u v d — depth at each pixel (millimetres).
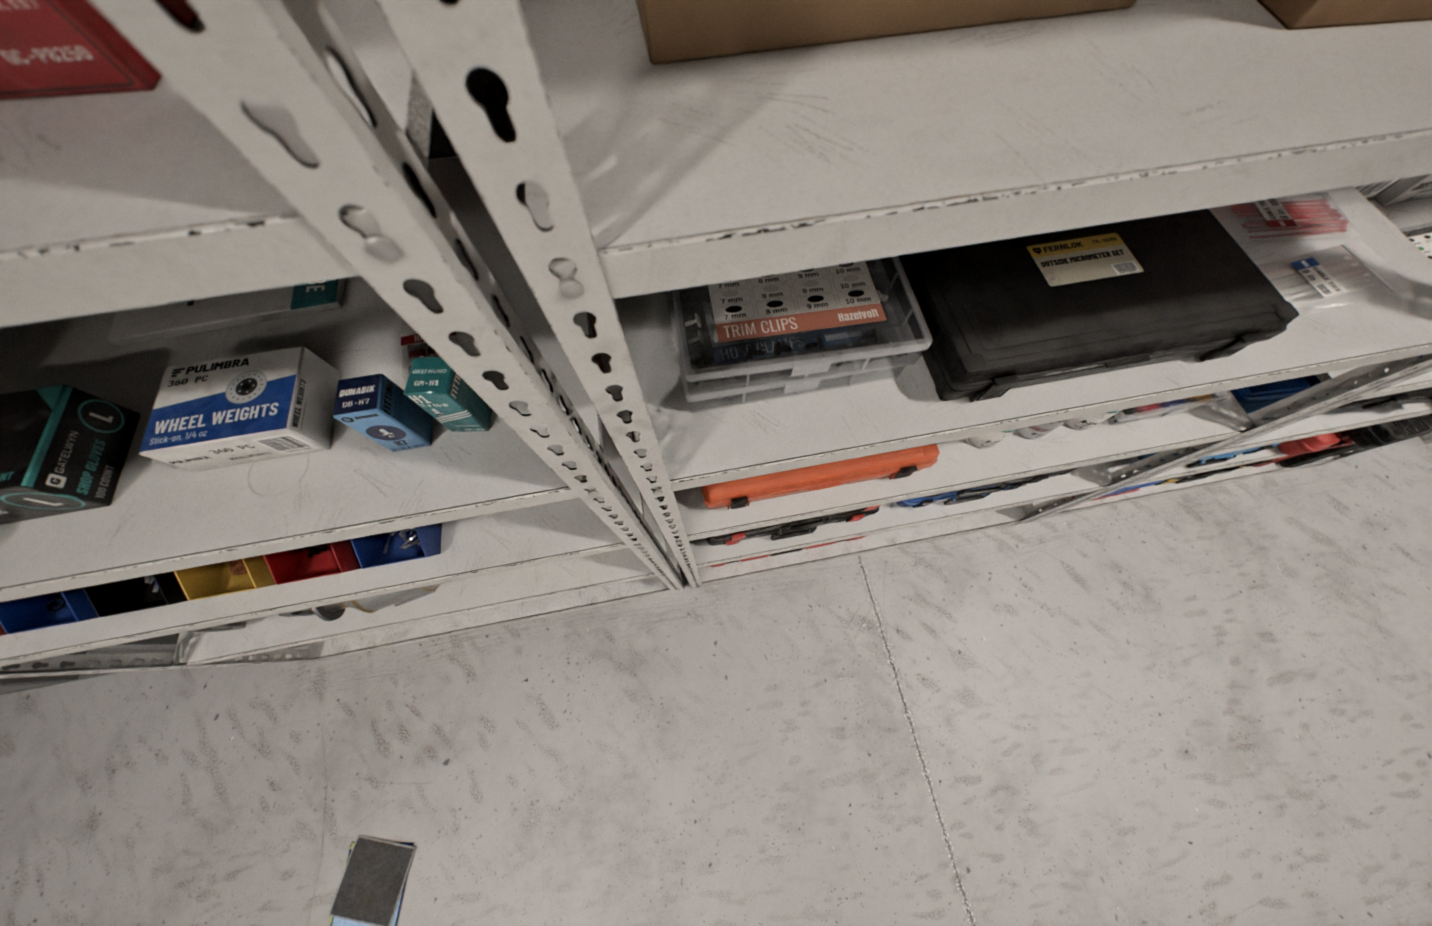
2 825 1311
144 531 481
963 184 236
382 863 1265
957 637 1487
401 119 200
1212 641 1477
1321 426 1066
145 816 1317
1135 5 300
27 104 205
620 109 262
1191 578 1554
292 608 751
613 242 222
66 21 184
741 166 243
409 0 126
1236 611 1512
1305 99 261
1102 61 277
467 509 492
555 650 1480
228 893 1249
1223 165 242
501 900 1240
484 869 1266
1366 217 695
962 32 290
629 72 276
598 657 1471
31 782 1351
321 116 146
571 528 790
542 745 1378
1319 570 1561
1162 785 1329
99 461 488
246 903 1241
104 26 191
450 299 224
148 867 1272
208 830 1304
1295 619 1501
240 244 182
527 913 1229
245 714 1416
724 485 769
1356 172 266
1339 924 1209
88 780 1352
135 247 175
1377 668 1444
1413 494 1663
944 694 1424
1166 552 1588
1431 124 252
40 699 1435
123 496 496
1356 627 1490
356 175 164
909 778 1340
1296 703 1408
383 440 486
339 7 235
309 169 160
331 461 510
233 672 1461
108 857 1281
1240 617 1505
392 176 173
